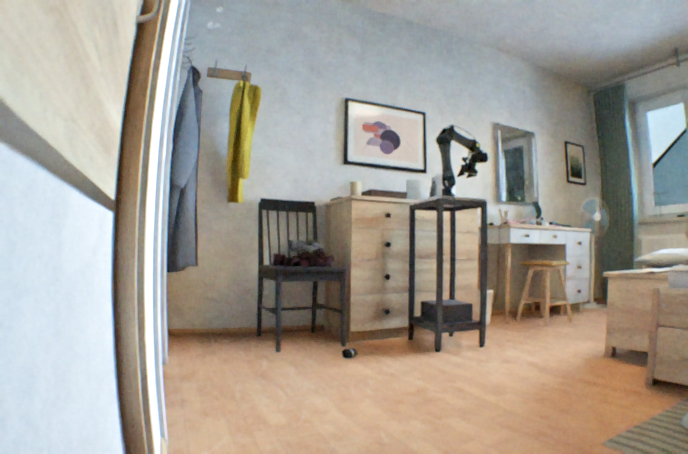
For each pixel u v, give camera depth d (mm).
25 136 220
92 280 476
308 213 2816
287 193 2761
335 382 1644
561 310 3269
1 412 183
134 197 678
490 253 3468
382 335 2528
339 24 2981
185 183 2184
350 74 2997
